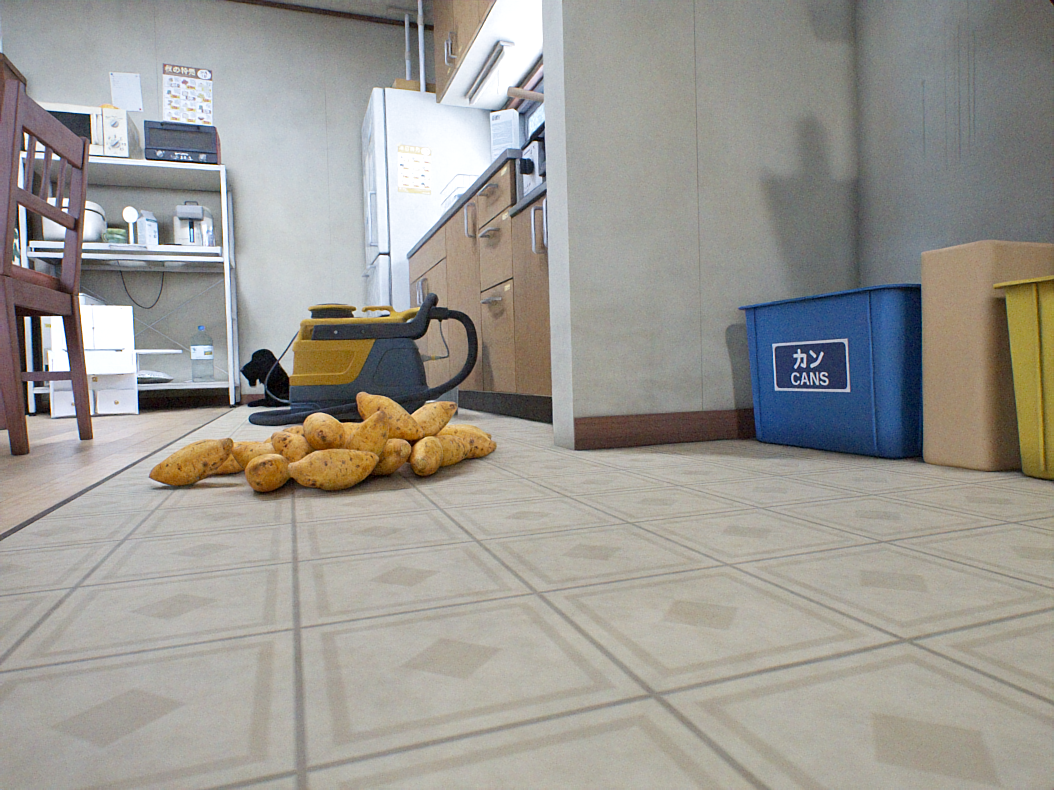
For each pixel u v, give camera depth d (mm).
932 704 287
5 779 251
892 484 799
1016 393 822
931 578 452
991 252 862
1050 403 782
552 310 1303
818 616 390
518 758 255
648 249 1273
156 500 835
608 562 511
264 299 4004
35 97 3601
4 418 2274
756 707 288
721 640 360
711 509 689
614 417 1247
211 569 523
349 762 256
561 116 1226
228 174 3926
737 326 1344
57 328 3122
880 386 1003
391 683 321
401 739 271
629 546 555
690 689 306
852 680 310
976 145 1195
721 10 1319
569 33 1211
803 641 355
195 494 871
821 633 365
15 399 1423
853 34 1431
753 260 1355
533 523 649
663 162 1281
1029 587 429
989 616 382
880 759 248
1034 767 241
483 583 469
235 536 631
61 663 355
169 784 245
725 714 283
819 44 1401
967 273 884
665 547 549
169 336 3837
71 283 1749
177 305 3848
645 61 1264
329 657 352
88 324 3180
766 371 1233
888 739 261
